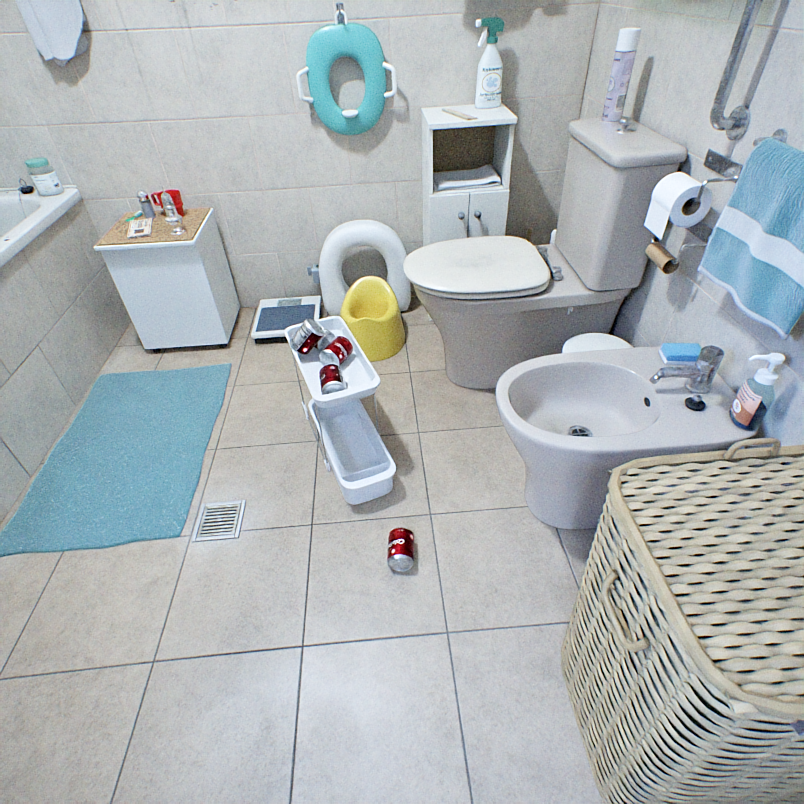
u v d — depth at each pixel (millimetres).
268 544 1371
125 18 1667
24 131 1849
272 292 2308
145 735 1045
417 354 2011
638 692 725
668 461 776
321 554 1340
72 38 1657
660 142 1316
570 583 1249
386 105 1866
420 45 1760
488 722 1032
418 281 1539
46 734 1058
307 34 1720
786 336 953
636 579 692
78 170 1938
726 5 1149
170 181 1981
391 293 2044
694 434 1080
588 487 1213
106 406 1840
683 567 649
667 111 1385
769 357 999
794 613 596
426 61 1790
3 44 1693
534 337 1697
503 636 1159
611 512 761
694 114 1275
